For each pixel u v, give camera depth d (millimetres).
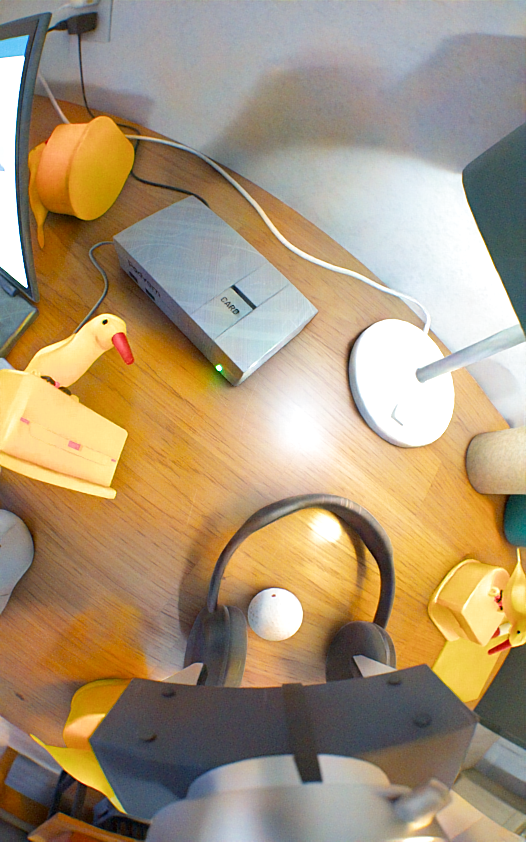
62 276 216
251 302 216
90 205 205
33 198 180
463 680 275
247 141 255
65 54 146
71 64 169
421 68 104
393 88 134
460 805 79
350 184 248
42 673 158
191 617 209
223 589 220
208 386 241
